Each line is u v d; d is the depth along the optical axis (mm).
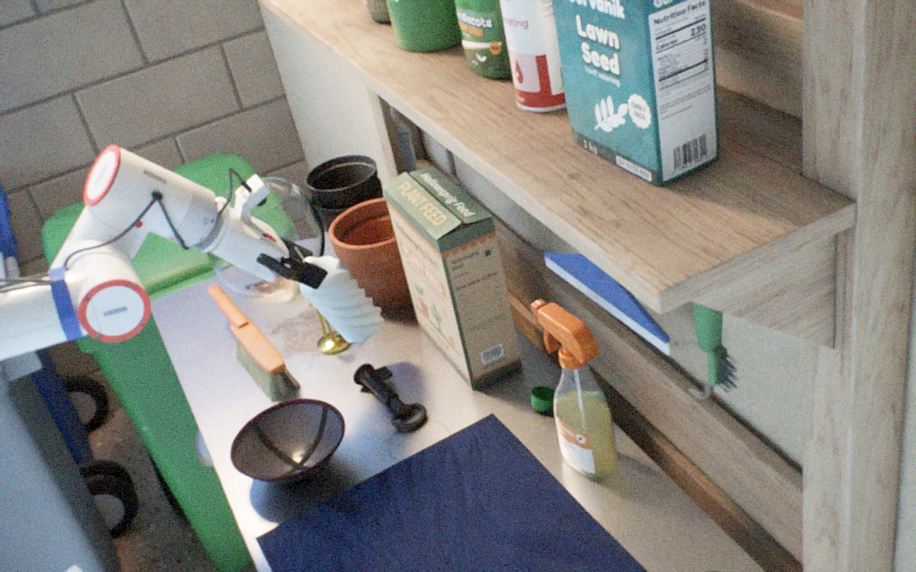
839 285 801
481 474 1324
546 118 957
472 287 1389
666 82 767
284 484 1380
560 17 831
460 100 1030
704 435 1211
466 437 1388
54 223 2208
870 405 862
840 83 710
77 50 2607
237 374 1612
